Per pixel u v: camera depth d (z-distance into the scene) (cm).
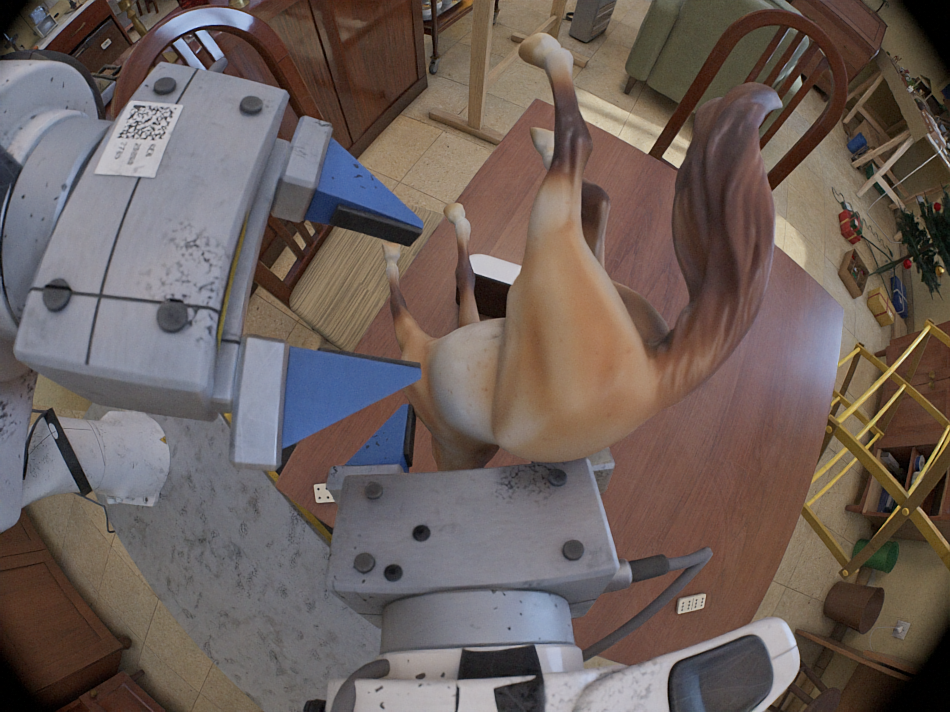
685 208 7.8
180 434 51.5
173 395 5.8
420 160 139.7
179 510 48.6
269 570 47.5
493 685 5.5
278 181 9.5
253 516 49.3
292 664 43.7
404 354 17.7
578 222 8.6
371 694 5.7
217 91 6.8
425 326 48.0
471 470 11.8
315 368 8.8
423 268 49.8
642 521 43.0
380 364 10.0
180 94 6.1
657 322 9.4
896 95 99.4
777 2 69.7
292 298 76.7
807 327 49.9
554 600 8.9
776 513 42.9
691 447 45.3
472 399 11.8
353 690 5.9
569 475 11.2
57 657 49.5
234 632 44.3
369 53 104.6
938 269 84.3
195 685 88.8
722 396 46.9
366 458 15.0
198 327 5.7
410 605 8.5
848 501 111.4
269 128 7.5
